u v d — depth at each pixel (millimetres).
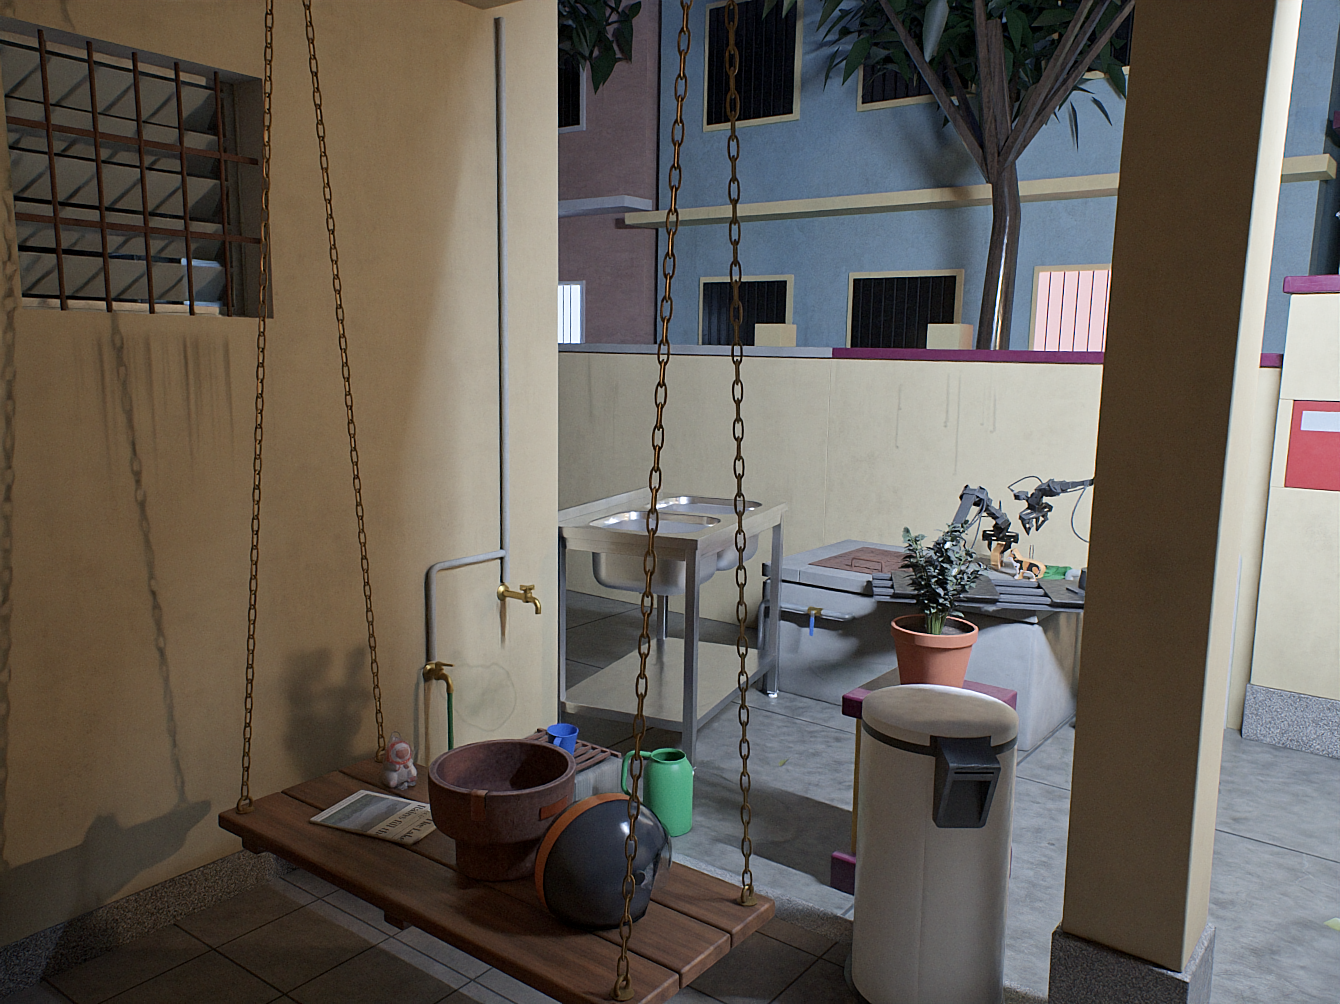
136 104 2541
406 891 2104
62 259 2444
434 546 3349
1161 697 2076
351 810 2438
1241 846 3318
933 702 2444
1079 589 4015
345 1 2909
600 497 6270
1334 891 3063
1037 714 4080
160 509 2643
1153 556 2056
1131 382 2046
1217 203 1928
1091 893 2201
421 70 3128
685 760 3309
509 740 2342
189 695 2755
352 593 3121
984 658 4090
